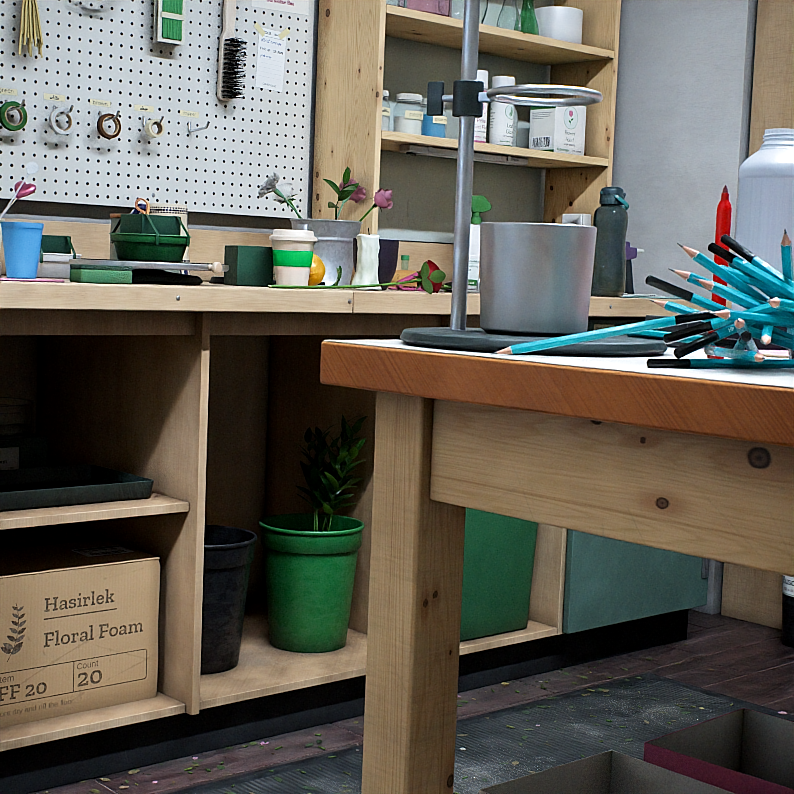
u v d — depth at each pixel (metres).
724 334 1.030
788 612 3.720
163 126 3.133
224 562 2.824
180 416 2.650
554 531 3.354
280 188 3.279
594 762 1.413
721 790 1.331
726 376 0.954
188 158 3.248
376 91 3.314
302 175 3.469
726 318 0.992
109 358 2.836
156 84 3.175
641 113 4.194
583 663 3.486
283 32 3.391
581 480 1.073
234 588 2.859
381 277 2.963
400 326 2.936
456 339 1.137
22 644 2.498
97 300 2.375
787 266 1.025
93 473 2.815
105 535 2.867
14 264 2.459
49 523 2.445
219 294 2.537
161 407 2.698
